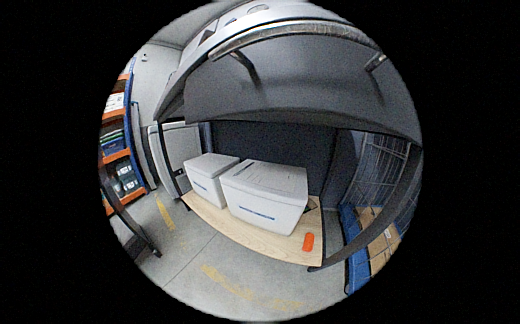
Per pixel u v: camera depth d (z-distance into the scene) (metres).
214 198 0.521
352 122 0.117
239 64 0.075
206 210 0.523
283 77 0.067
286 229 0.353
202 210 0.517
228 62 0.078
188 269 0.207
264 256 0.390
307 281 0.190
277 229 0.379
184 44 0.604
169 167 0.507
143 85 0.457
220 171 0.500
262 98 0.082
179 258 0.248
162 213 0.532
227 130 0.845
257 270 0.300
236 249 0.428
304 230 0.395
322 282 0.151
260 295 0.147
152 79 0.556
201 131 1.025
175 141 0.683
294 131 0.611
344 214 0.450
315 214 0.487
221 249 0.411
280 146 0.690
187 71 0.101
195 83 0.110
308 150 0.612
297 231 0.397
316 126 0.536
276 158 0.736
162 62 0.528
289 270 0.284
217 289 0.149
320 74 0.052
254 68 0.072
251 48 0.062
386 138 0.284
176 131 0.673
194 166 0.514
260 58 0.065
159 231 0.354
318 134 0.547
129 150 0.420
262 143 0.743
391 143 0.262
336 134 0.453
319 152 0.581
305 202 0.267
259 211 0.372
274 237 0.378
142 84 0.430
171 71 0.803
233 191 0.394
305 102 0.068
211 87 0.101
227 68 0.082
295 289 0.160
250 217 0.425
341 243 0.349
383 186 0.330
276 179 0.396
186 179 0.839
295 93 0.069
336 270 0.186
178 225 0.491
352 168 0.494
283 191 0.319
